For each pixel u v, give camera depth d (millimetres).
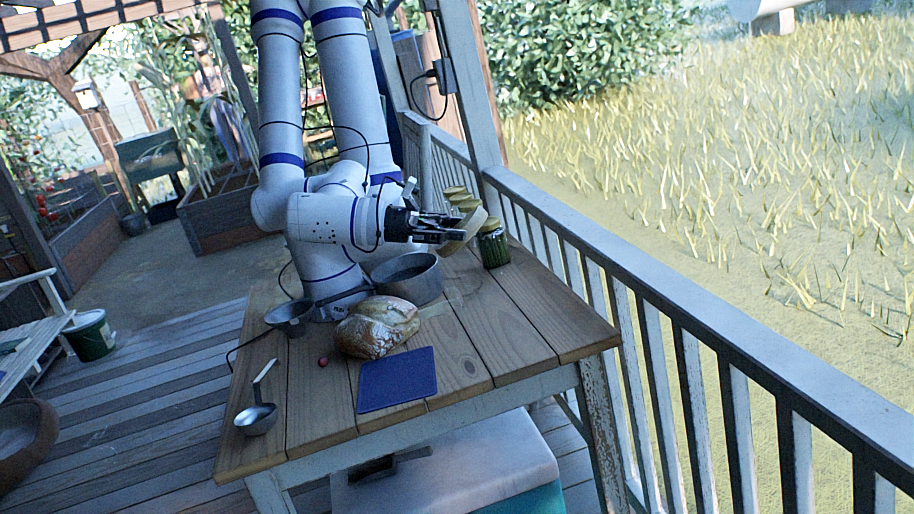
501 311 1497
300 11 1592
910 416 714
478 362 1314
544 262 1918
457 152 2518
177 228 6677
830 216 3246
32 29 4582
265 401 1379
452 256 1896
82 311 4855
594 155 5248
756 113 5379
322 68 1592
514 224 2150
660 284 1133
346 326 1446
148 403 3202
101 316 3885
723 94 6079
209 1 4783
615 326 1428
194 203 5302
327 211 1273
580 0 6874
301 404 1332
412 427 1296
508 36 7863
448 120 4194
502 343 1361
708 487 1243
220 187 5825
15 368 2788
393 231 1285
